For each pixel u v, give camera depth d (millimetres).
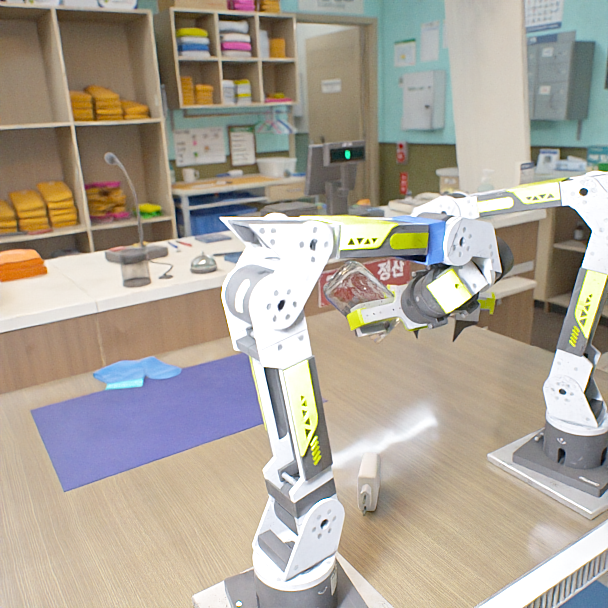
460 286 692
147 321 1701
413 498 913
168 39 4098
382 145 5718
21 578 786
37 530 877
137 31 3988
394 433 1098
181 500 932
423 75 4914
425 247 636
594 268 839
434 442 1063
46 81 3951
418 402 1209
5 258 1839
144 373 1376
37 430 1163
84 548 836
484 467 984
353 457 1028
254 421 1158
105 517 900
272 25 4753
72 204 3922
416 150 5369
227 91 4454
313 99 6208
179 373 1389
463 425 1115
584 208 819
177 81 4124
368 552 806
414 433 1095
